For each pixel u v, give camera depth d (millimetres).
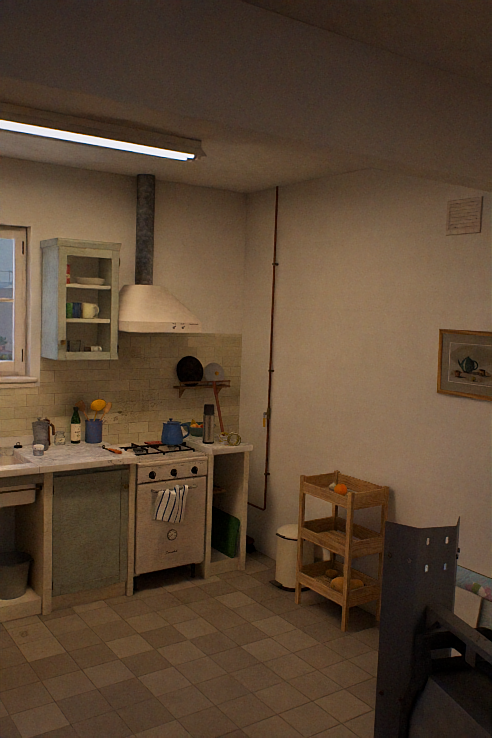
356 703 3156
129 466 4153
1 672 3309
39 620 3864
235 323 5176
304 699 3173
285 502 4815
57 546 3941
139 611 4023
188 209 4858
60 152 3947
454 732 1769
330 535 4190
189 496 4403
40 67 1626
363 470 4165
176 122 1922
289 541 4359
